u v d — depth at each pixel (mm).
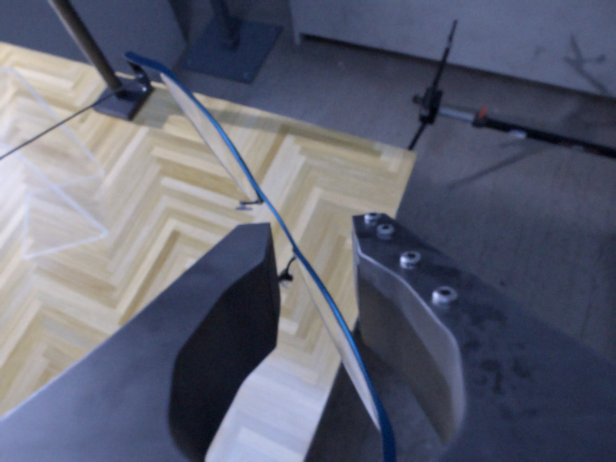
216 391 86
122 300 450
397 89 1468
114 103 558
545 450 50
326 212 470
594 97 1371
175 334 76
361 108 1448
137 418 60
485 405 57
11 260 485
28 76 616
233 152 115
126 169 524
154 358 71
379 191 474
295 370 401
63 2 437
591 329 1069
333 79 1517
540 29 1200
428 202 1270
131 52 129
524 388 59
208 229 476
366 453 1004
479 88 1434
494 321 71
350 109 1451
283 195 485
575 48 1207
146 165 523
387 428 92
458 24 1286
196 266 97
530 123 1353
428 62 1506
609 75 1236
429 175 1309
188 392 75
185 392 74
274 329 106
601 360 61
